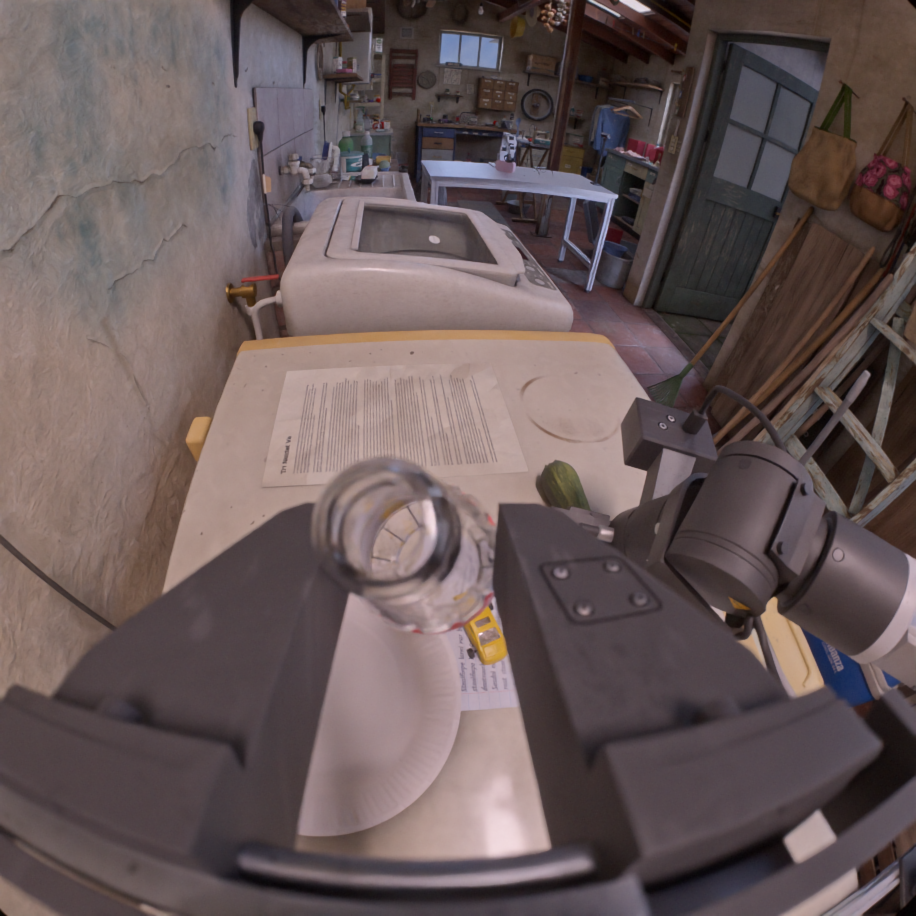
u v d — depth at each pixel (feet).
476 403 1.793
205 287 2.302
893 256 2.874
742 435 4.076
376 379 1.860
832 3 2.060
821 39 2.693
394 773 0.828
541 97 15.838
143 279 1.564
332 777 0.817
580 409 1.829
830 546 0.443
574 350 2.171
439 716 0.923
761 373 5.537
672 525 0.639
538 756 0.186
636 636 0.192
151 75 1.191
